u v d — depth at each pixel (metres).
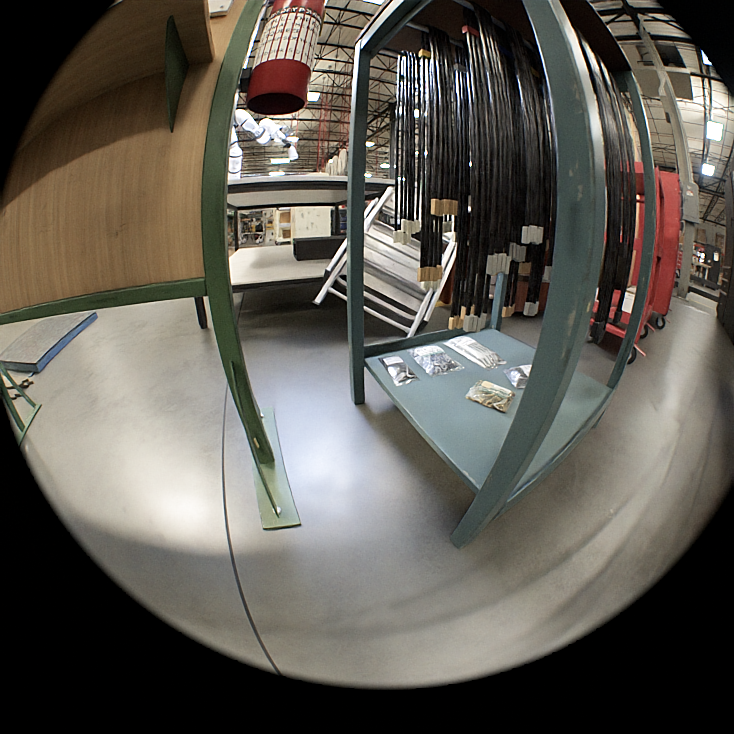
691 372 0.567
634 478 0.291
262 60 0.256
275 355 0.987
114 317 1.114
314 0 0.228
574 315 0.160
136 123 0.206
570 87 0.115
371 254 1.232
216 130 0.284
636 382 0.672
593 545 0.183
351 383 0.730
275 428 0.592
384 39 0.399
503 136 0.311
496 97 0.288
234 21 0.209
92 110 0.125
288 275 1.350
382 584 0.220
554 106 0.136
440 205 0.441
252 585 0.166
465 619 0.124
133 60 0.110
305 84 0.310
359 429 0.635
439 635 0.097
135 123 0.205
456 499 0.409
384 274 1.226
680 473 0.189
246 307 1.516
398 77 0.488
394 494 0.433
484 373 0.645
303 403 0.722
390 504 0.406
